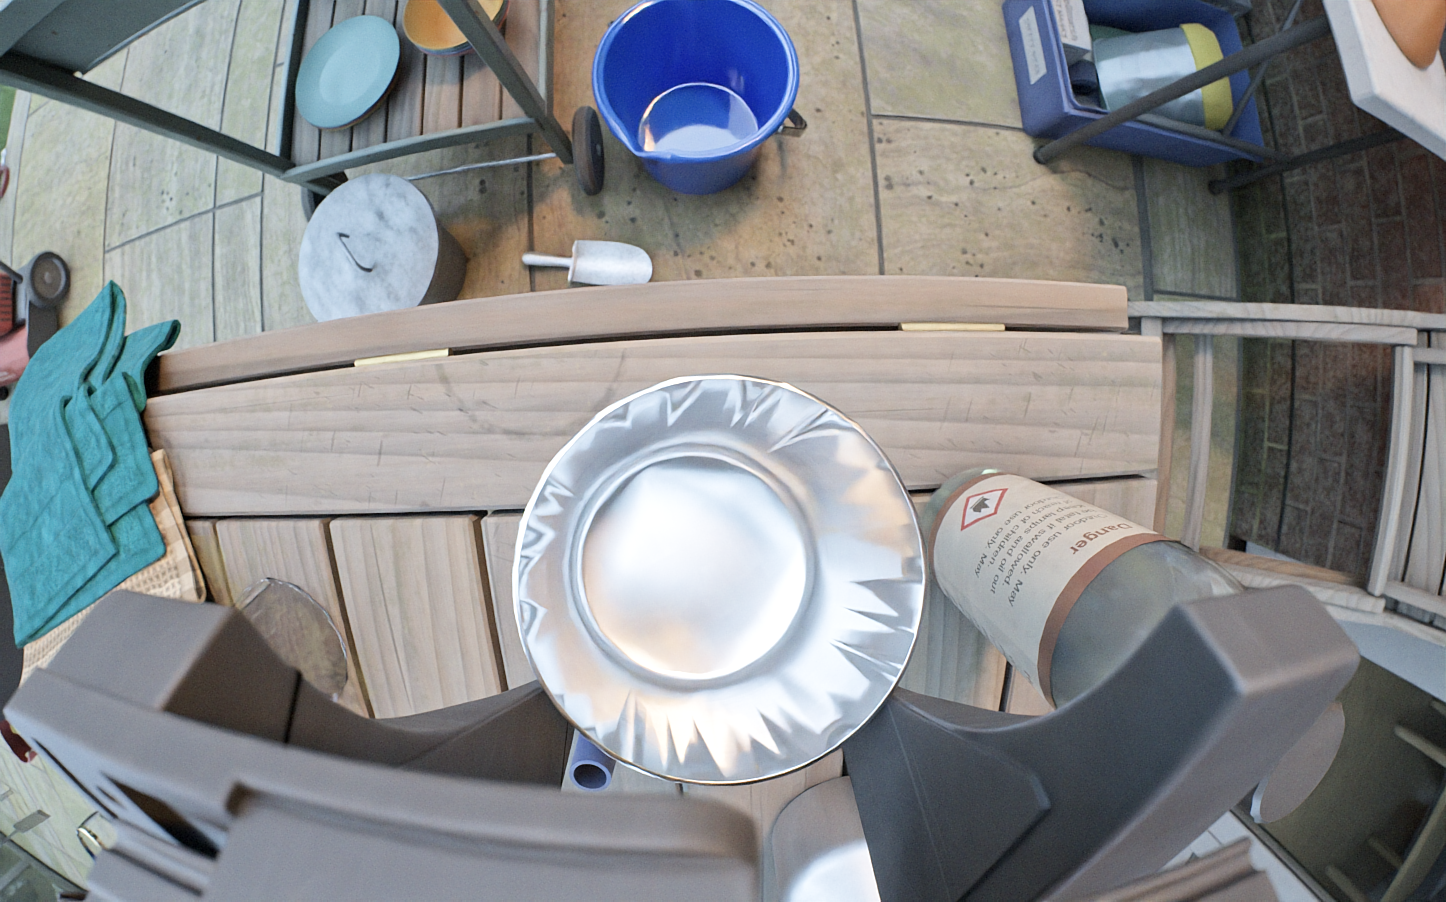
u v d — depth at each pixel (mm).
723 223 966
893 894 92
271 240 961
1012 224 959
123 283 965
